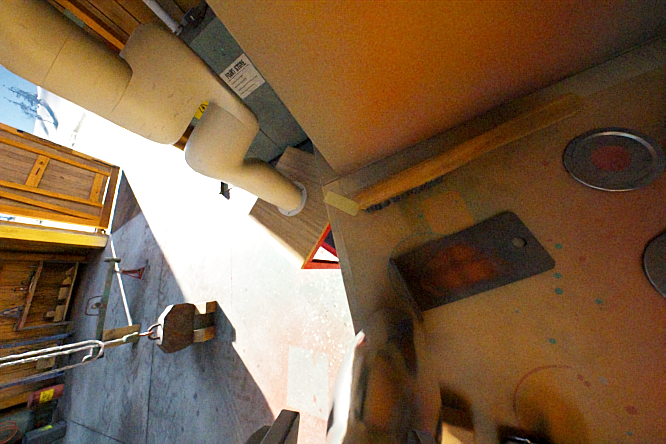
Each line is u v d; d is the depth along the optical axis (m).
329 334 1.095
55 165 3.143
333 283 1.165
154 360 1.793
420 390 0.089
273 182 0.437
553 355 0.162
